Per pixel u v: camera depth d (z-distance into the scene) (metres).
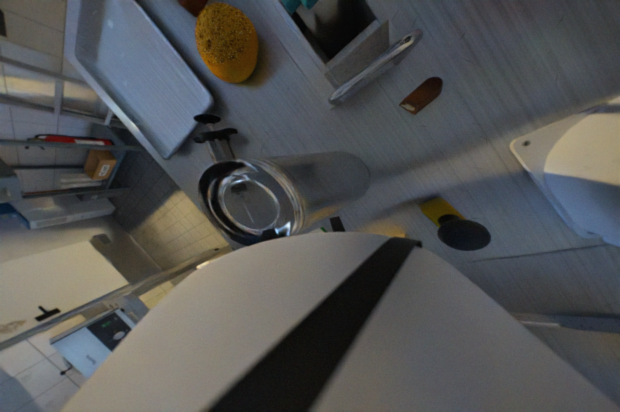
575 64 0.116
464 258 0.193
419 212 0.191
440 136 0.158
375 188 0.198
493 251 0.179
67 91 1.254
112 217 2.849
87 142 1.419
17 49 0.966
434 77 0.132
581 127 0.117
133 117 0.291
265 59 0.187
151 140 0.295
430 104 0.151
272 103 0.203
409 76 0.149
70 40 0.288
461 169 0.162
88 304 2.249
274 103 0.203
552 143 0.130
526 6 0.114
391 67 0.151
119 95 0.290
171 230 2.269
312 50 0.119
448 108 0.148
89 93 1.327
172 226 2.215
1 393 0.888
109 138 1.557
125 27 0.236
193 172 0.306
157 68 0.243
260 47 0.184
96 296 2.282
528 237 0.163
